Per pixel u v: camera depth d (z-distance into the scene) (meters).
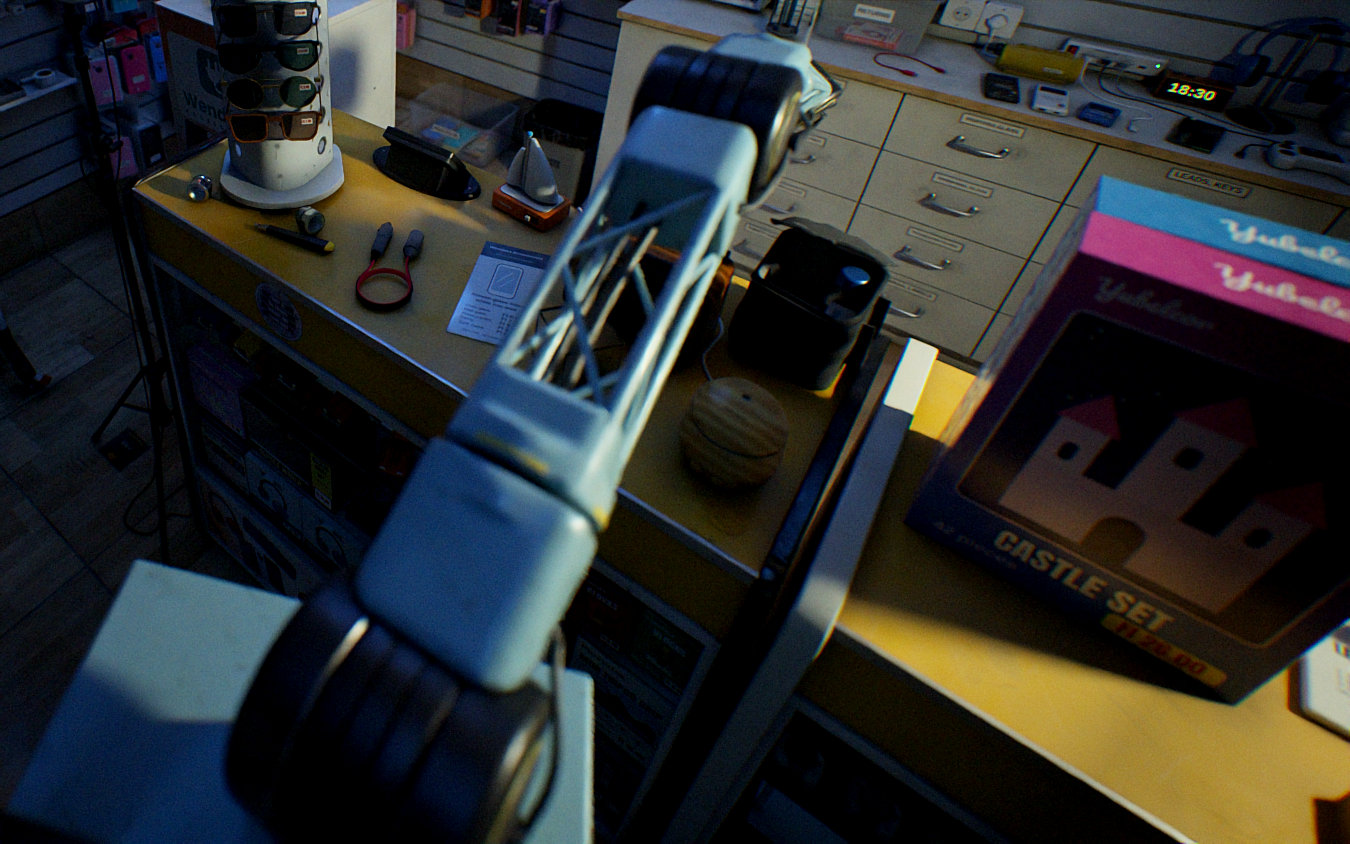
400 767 0.360
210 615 0.583
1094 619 0.718
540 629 0.401
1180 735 0.651
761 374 0.982
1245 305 0.555
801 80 0.602
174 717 0.528
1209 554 0.633
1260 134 1.800
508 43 3.307
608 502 0.453
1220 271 0.585
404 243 1.213
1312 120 1.861
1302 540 0.587
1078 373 0.644
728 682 0.851
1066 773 0.633
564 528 0.417
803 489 0.836
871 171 2.230
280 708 0.387
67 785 0.497
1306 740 0.647
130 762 0.507
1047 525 0.712
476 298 1.105
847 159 2.239
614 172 0.581
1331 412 0.546
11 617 1.788
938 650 0.709
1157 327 0.594
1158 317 0.591
